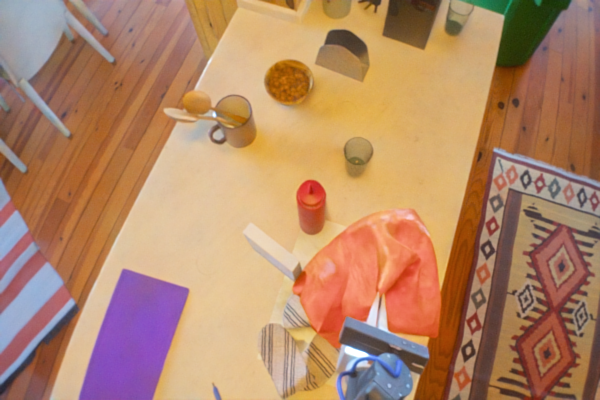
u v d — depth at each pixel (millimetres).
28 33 1543
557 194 1884
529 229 1828
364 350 586
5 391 1586
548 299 1724
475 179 1915
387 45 1065
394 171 946
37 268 1772
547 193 1886
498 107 2044
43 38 1656
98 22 2104
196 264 876
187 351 817
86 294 1742
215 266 874
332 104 1007
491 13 1103
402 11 976
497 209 1860
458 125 986
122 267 874
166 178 942
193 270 871
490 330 1685
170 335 825
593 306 1708
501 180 1907
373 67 1042
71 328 1692
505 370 1630
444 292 1743
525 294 1732
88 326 832
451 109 1000
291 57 1053
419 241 836
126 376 797
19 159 1962
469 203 1876
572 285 1742
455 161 954
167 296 851
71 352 813
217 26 1246
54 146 1983
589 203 1868
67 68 2142
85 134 2003
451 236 894
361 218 850
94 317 838
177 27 2219
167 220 909
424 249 831
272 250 764
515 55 2023
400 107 1003
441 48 1061
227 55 1056
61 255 1799
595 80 2111
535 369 1628
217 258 880
